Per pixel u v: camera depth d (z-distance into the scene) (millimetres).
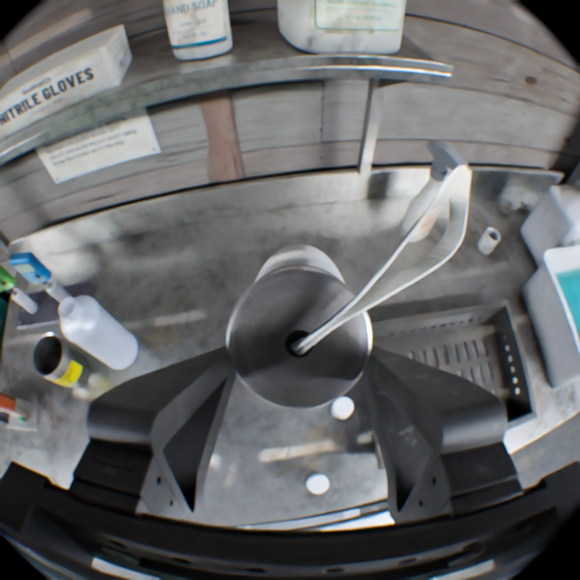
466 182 102
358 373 113
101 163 706
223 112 653
